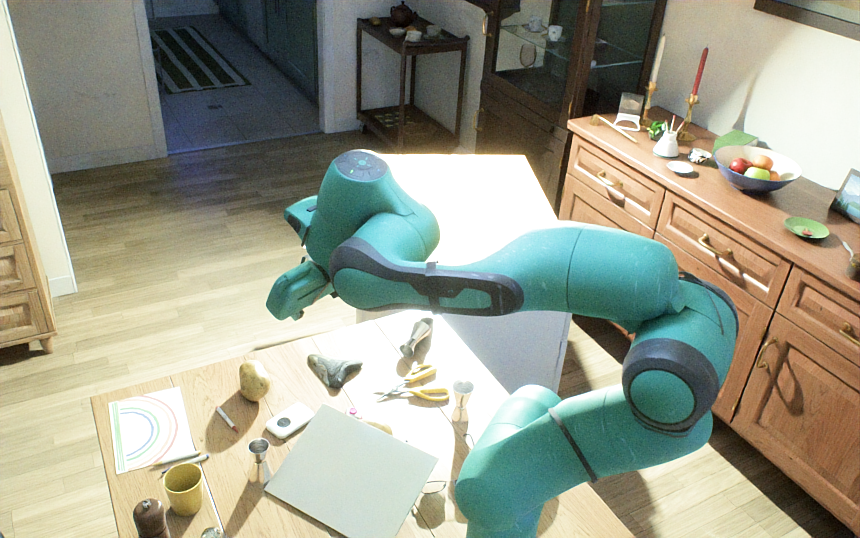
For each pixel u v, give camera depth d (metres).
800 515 2.359
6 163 2.339
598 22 2.722
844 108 2.316
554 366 2.280
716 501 2.387
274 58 5.831
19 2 3.581
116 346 2.860
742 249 2.205
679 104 2.908
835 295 1.958
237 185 4.069
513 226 2.255
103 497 2.258
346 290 0.912
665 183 2.400
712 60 2.723
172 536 1.299
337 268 0.908
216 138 4.590
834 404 2.033
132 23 3.873
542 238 0.857
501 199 2.404
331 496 1.366
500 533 1.090
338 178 0.941
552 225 0.873
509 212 2.331
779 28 2.455
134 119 4.129
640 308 0.813
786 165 2.373
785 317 2.121
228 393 1.613
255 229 3.677
